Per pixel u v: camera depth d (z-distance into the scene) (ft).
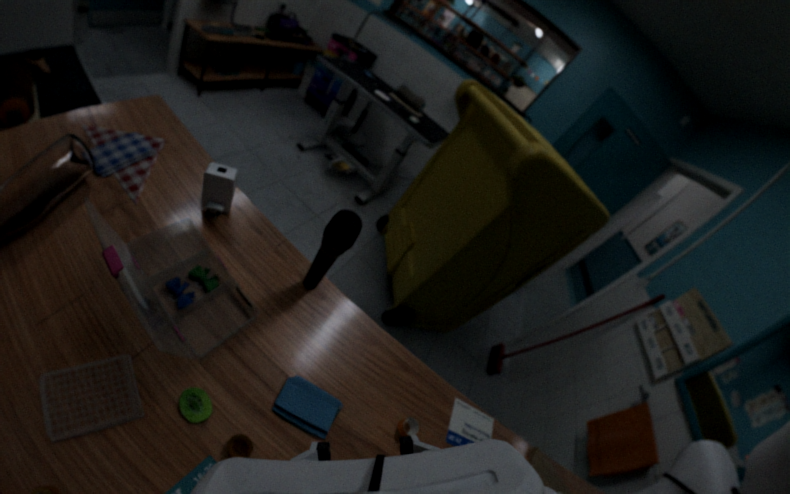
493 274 4.422
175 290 1.058
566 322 5.877
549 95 7.004
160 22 6.940
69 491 0.353
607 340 4.369
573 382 4.358
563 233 3.671
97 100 1.677
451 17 27.419
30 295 0.587
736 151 3.536
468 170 4.250
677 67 4.730
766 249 2.190
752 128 3.233
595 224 3.509
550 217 3.364
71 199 0.902
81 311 0.735
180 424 0.778
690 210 8.002
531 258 4.082
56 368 0.554
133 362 0.793
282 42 7.168
